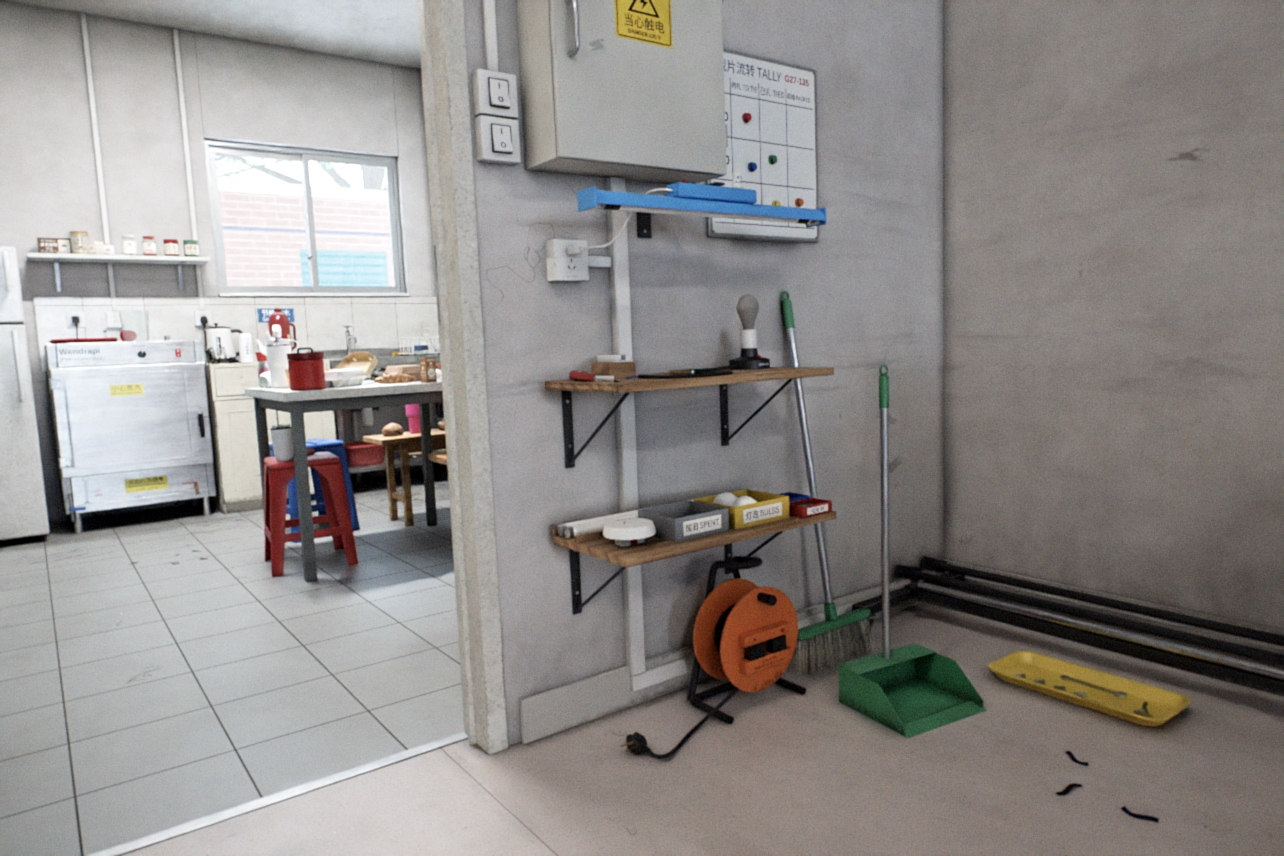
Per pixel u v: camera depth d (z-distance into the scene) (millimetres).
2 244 4495
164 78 4889
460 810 1602
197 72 4987
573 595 1919
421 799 1647
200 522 4512
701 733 1876
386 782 1717
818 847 1443
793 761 1737
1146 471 2256
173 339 4993
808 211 1912
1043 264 2427
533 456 1839
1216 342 2095
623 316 1927
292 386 3204
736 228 2134
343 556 3634
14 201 4514
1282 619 2039
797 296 2298
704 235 2088
